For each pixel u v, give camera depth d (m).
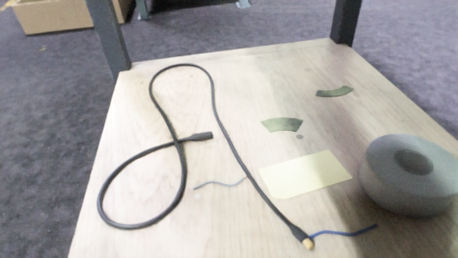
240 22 1.468
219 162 0.392
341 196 0.337
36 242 0.596
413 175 0.306
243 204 0.338
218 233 0.312
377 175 0.311
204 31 1.409
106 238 0.317
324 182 0.354
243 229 0.314
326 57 0.600
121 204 0.350
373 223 0.309
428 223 0.304
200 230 0.316
